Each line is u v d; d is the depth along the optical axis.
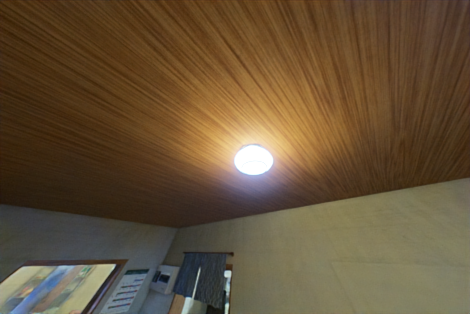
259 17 0.241
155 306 1.370
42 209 1.411
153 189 0.910
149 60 0.298
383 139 0.486
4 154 0.603
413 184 0.781
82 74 0.324
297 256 0.920
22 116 0.429
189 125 0.448
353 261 0.738
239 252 1.226
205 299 1.035
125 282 1.508
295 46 0.273
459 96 0.352
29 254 1.209
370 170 0.662
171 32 0.259
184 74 0.320
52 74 0.325
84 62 0.303
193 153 0.573
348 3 0.226
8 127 0.469
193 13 0.238
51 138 0.511
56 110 0.408
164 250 1.971
